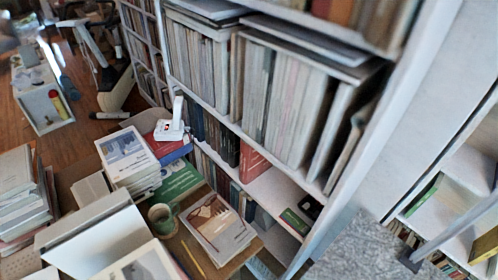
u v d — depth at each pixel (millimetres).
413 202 835
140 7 1636
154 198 846
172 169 948
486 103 499
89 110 2377
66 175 881
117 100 2181
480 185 602
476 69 447
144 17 1620
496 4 369
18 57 2105
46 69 2061
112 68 2140
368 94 523
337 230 1068
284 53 463
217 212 785
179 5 661
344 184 491
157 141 919
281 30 456
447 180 843
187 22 674
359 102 503
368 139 401
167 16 747
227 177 978
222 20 588
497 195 371
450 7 317
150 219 748
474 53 438
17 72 2015
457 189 823
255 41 533
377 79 511
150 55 1849
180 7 665
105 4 2812
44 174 791
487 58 422
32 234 650
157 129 918
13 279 508
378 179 779
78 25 1566
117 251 632
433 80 528
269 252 1057
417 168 655
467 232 792
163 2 764
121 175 681
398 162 695
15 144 1953
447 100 521
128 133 813
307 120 506
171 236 779
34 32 4080
